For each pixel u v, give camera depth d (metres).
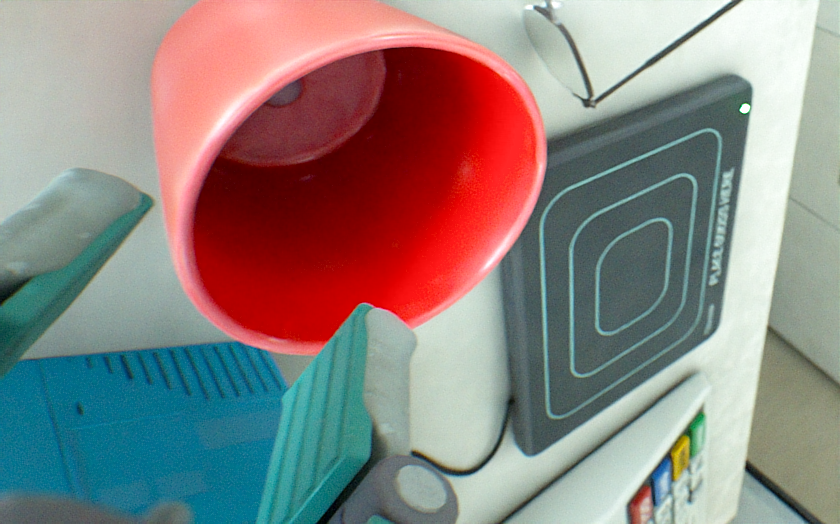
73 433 0.240
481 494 0.485
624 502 0.526
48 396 0.248
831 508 1.998
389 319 0.144
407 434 0.121
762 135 0.530
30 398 0.244
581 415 0.495
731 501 0.829
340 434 0.113
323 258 0.255
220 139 0.177
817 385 2.324
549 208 0.384
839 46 1.839
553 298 0.419
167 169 0.189
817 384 2.327
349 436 0.111
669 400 0.589
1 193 0.232
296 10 0.212
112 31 0.233
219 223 0.233
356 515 0.104
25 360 0.257
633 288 0.471
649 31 0.402
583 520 0.511
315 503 0.109
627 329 0.487
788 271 2.303
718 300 0.558
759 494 1.419
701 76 0.451
